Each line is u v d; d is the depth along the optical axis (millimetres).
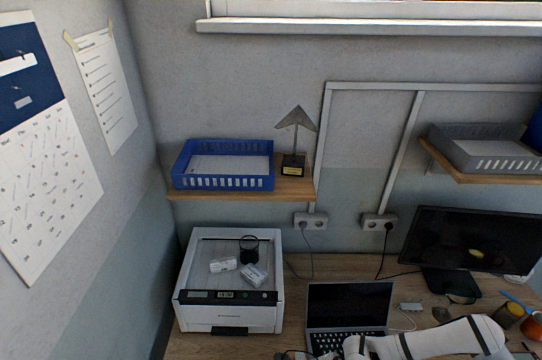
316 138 1112
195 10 866
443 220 1132
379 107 1035
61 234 607
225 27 839
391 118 1059
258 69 964
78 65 657
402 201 1290
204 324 1095
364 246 1468
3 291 477
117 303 853
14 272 498
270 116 1062
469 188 1242
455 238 1171
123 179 877
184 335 1125
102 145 761
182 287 1048
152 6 861
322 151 1127
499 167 862
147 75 981
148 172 1064
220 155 1110
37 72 537
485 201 1283
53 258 590
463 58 934
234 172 1012
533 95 1002
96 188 731
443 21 890
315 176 1198
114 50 811
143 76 983
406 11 922
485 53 924
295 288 1303
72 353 654
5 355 483
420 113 1046
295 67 958
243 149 1145
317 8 921
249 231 1285
